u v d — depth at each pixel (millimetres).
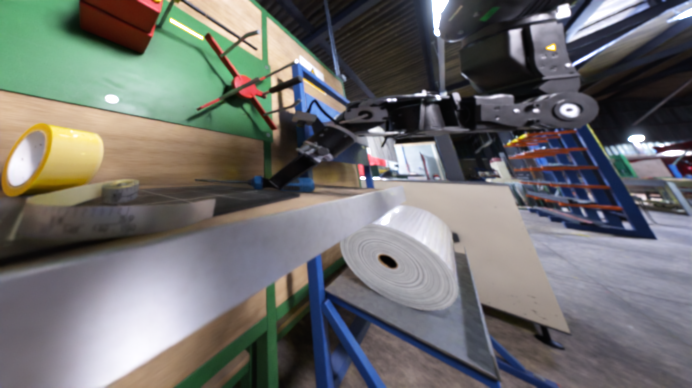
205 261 60
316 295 442
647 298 956
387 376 559
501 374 572
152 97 380
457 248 865
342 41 2995
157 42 416
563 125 212
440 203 936
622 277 1156
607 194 2854
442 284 371
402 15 2624
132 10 284
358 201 170
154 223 79
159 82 398
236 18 652
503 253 772
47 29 290
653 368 600
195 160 421
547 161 3230
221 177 459
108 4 274
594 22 3226
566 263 1330
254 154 560
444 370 580
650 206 4358
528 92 240
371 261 464
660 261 1398
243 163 520
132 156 336
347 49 3184
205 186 309
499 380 263
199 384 327
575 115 210
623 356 639
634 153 8500
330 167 916
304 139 562
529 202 3503
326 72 1204
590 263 1339
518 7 223
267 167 585
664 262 1383
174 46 444
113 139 322
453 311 391
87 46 322
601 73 5186
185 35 474
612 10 3002
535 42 221
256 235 78
